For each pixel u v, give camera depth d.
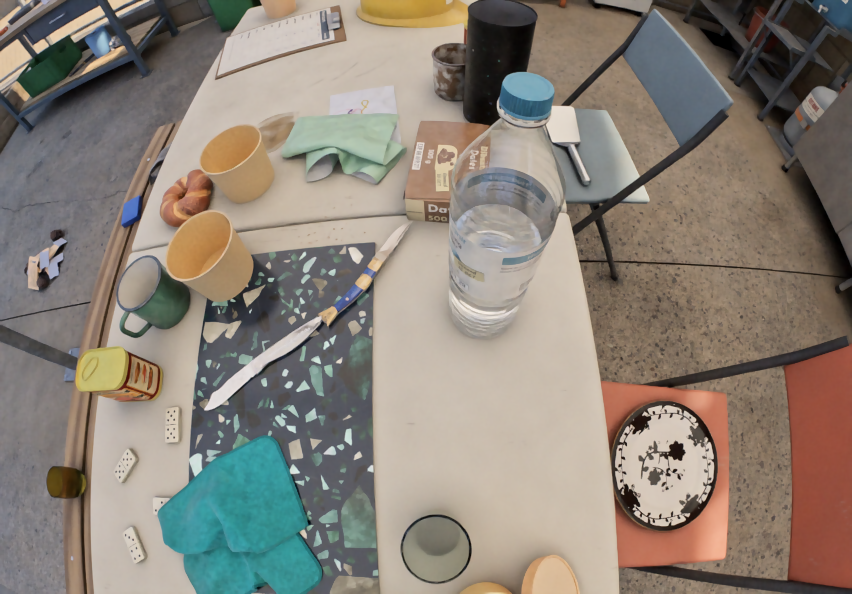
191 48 1.883
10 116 1.707
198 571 0.365
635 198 0.897
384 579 0.391
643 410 0.715
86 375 0.366
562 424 0.448
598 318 1.300
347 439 0.433
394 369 0.463
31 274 1.247
